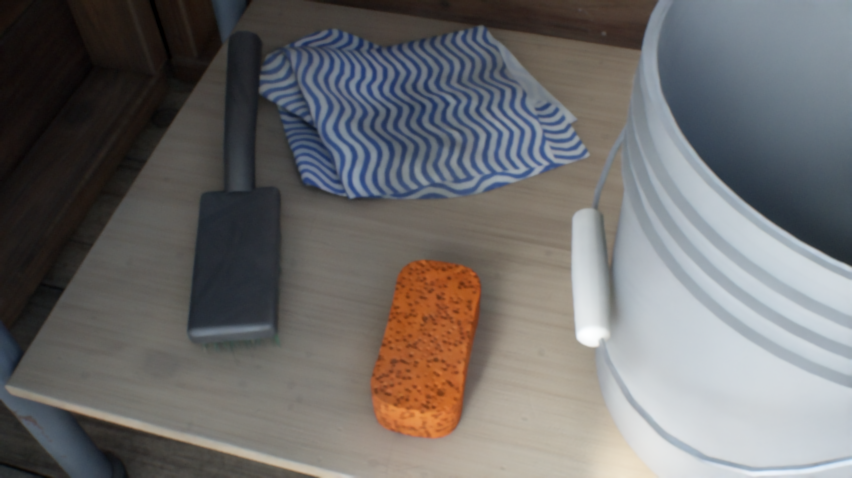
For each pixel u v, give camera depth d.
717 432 0.407
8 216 0.872
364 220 0.614
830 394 0.337
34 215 0.872
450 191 0.626
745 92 0.486
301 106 0.662
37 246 0.846
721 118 0.497
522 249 0.594
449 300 0.526
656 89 0.342
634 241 0.402
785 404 0.357
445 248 0.596
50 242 0.863
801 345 0.324
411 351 0.503
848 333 0.297
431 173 0.624
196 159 0.657
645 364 0.431
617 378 0.412
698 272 0.337
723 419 0.395
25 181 0.903
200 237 0.555
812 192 0.542
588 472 0.489
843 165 0.517
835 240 0.558
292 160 0.654
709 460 0.357
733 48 0.455
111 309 0.569
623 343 0.452
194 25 0.997
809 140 0.513
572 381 0.527
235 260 0.542
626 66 0.716
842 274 0.282
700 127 0.495
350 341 0.549
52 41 0.938
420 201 0.624
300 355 0.543
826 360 0.322
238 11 0.781
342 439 0.506
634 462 0.492
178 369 0.538
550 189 0.629
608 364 0.421
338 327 0.556
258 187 0.637
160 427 0.513
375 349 0.545
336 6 0.778
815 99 0.490
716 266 0.333
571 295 0.568
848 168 0.517
